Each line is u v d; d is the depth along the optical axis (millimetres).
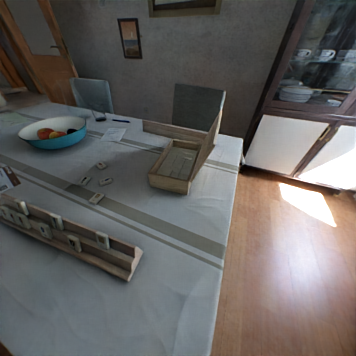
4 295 263
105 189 461
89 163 563
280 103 1088
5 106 3397
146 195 445
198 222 378
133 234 352
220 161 584
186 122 1016
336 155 1159
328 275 930
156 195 445
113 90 2083
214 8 1171
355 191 1279
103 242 282
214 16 1218
